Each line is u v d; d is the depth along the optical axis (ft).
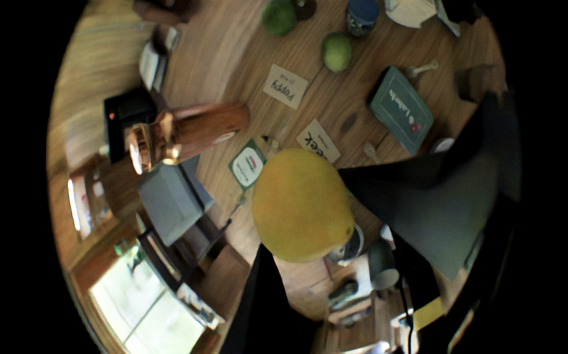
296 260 0.227
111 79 2.789
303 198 0.207
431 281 0.411
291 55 0.954
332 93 0.955
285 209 0.213
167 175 2.099
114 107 2.957
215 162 1.427
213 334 3.789
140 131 0.408
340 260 0.876
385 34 0.701
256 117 1.167
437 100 0.681
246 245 5.322
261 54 1.006
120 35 2.087
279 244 0.222
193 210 2.226
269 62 1.011
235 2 2.917
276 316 0.169
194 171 2.525
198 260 3.004
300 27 0.870
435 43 0.538
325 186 0.211
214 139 0.825
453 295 1.396
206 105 0.778
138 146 0.390
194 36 3.532
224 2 2.971
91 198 2.562
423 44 0.597
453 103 0.611
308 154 0.258
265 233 0.239
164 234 1.935
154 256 2.119
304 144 1.110
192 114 0.648
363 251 1.228
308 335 5.117
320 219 0.193
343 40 0.692
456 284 1.507
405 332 2.191
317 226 0.193
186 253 2.858
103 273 1.716
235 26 3.156
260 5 2.825
